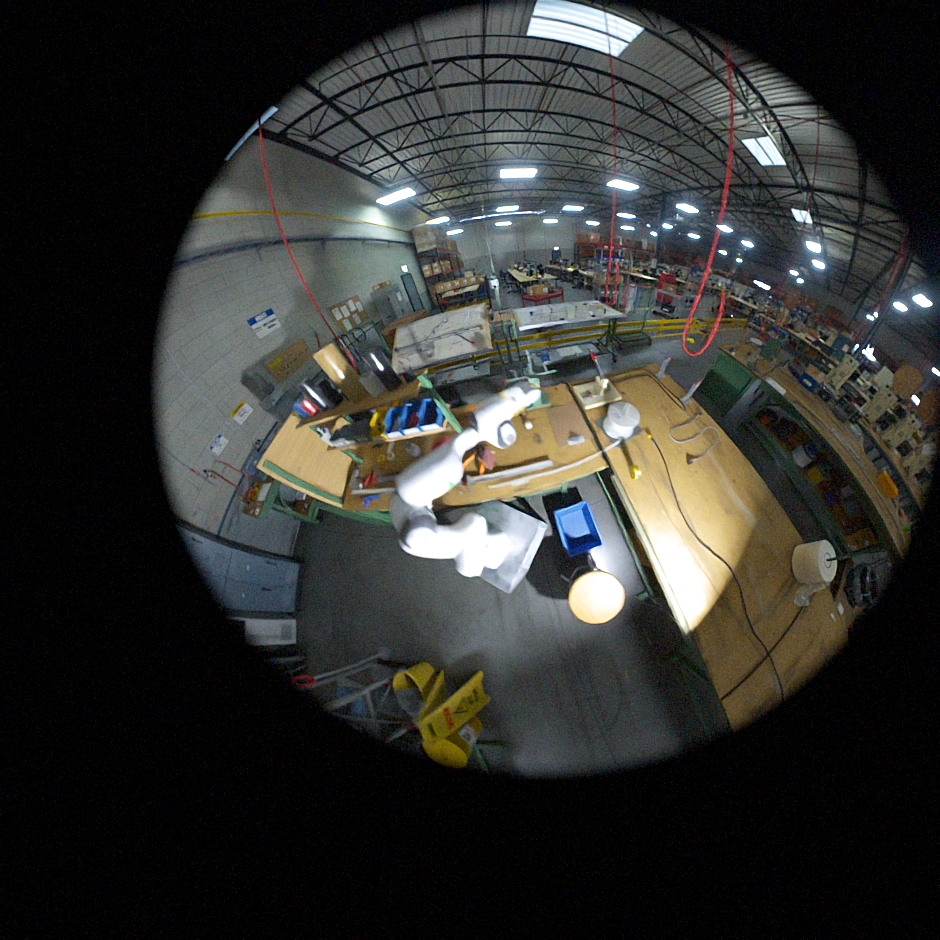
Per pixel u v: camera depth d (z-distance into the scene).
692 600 0.311
